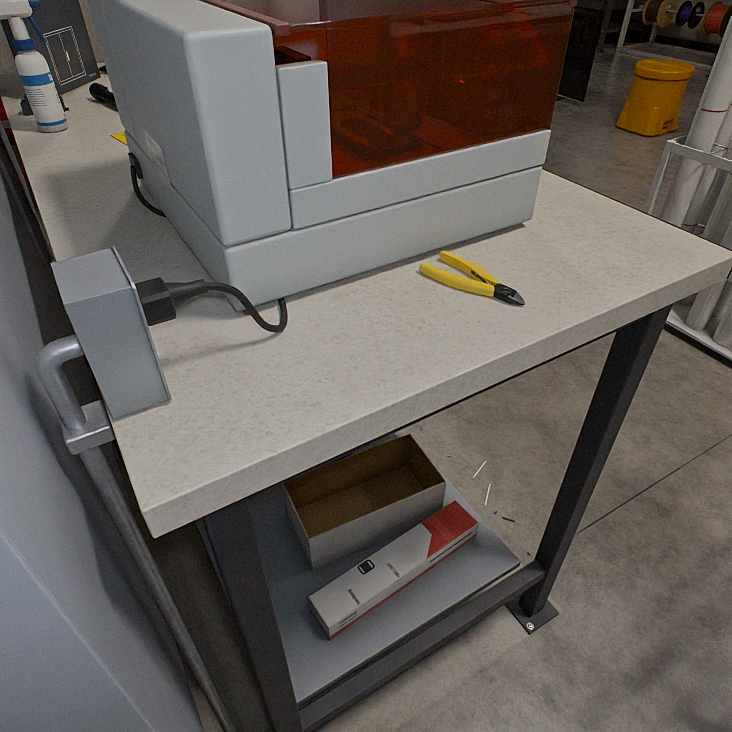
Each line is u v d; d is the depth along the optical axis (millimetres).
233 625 1217
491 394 1779
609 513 1430
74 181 835
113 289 384
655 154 3434
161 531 401
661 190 3010
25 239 1072
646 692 1107
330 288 597
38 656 304
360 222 561
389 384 477
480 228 658
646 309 604
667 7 5377
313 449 439
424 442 1623
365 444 533
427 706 1091
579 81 4127
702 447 1599
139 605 624
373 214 565
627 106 3731
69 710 348
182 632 706
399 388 473
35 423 429
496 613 1232
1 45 1429
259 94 440
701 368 1868
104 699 361
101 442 463
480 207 638
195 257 652
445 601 1030
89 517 514
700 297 1907
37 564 284
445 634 1002
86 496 547
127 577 616
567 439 1628
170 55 436
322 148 494
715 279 653
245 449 422
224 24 418
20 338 522
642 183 3086
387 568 1028
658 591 1268
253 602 579
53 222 727
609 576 1297
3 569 258
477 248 663
